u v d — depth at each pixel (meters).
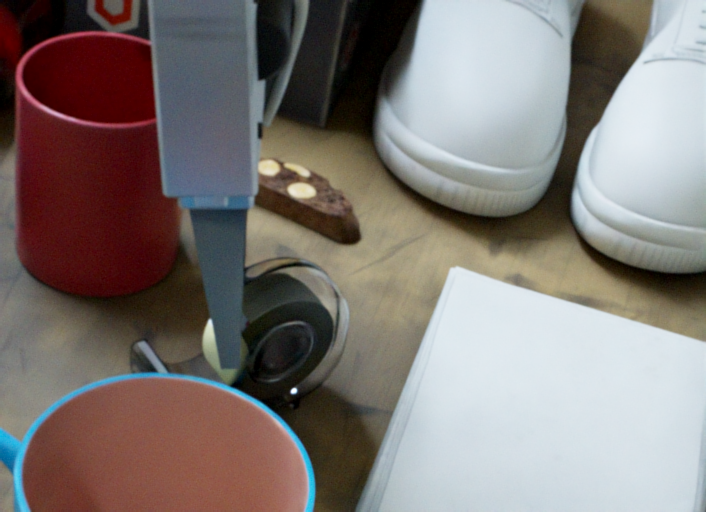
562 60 0.804
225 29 0.470
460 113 0.765
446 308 0.709
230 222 0.550
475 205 0.783
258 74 0.515
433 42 0.785
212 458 0.519
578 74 0.941
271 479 0.508
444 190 0.780
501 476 0.640
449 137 0.768
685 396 0.707
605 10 1.013
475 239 0.791
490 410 0.667
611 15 1.010
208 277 0.571
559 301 0.737
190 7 0.463
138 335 0.678
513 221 0.811
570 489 0.645
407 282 0.752
